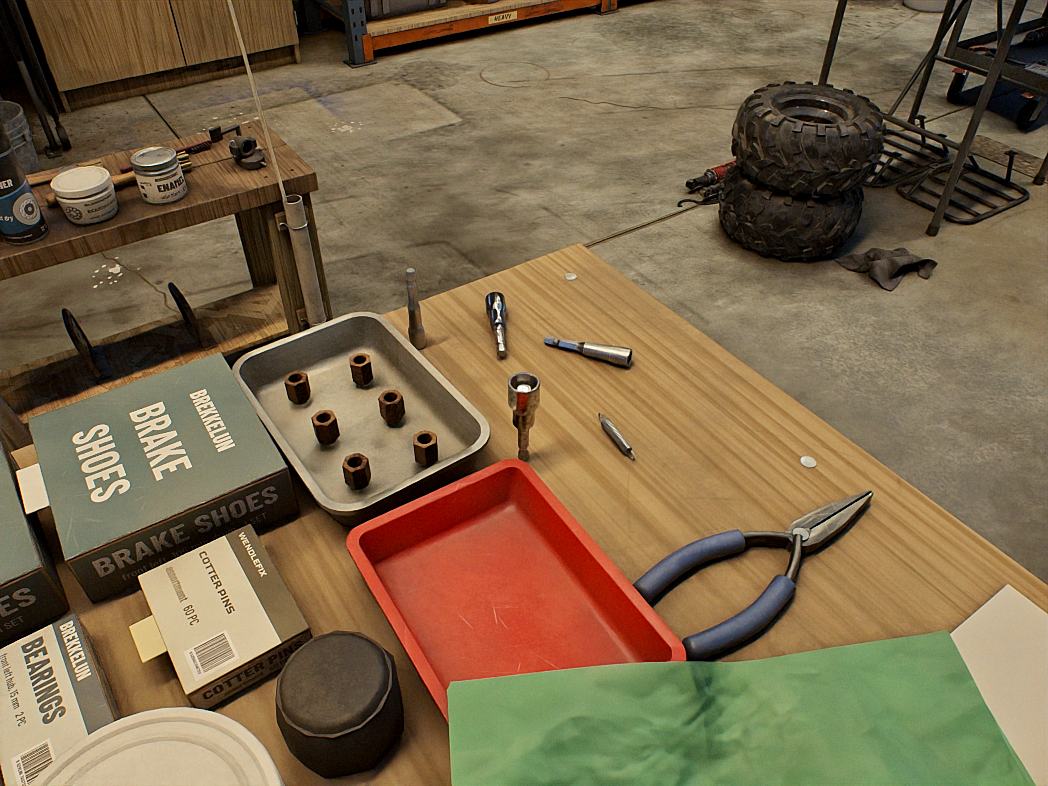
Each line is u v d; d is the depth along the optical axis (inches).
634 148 105.44
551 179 98.53
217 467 17.48
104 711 14.02
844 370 71.59
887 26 146.00
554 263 26.67
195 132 107.88
